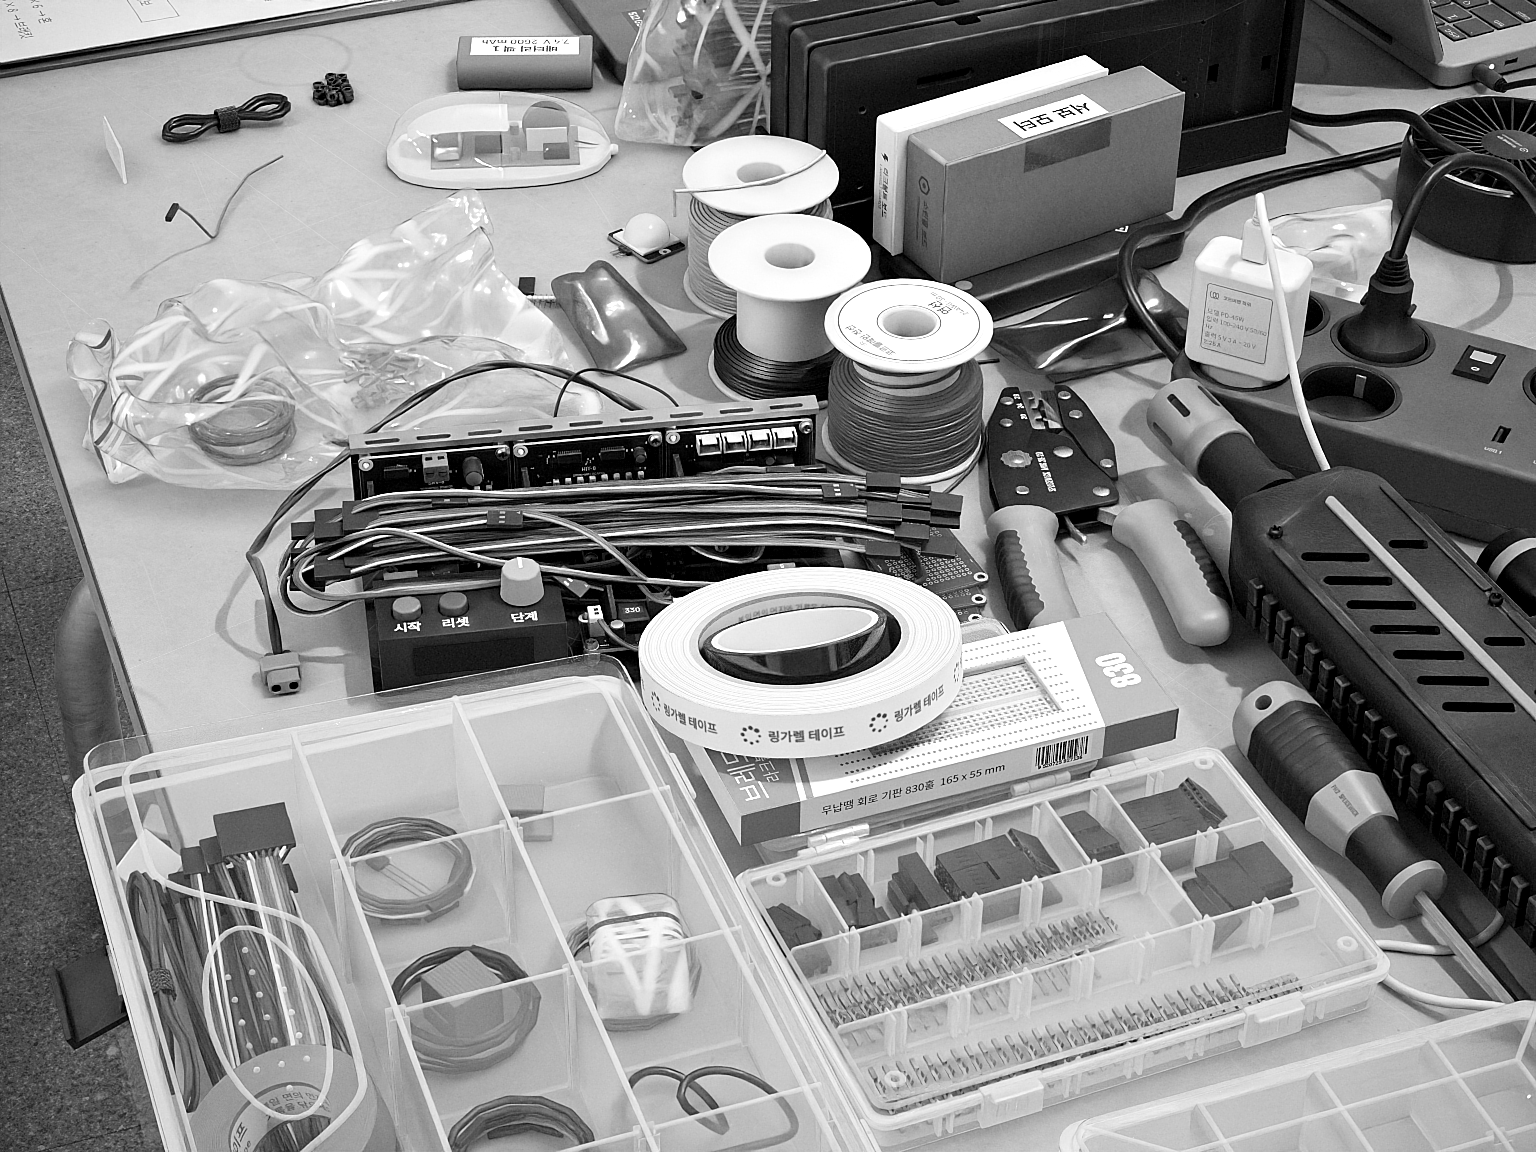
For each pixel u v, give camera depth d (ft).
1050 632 3.759
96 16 5.278
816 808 3.517
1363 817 3.552
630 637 3.860
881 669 3.566
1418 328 4.283
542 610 3.805
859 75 4.566
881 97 4.606
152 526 4.121
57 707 7.485
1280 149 4.976
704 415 4.090
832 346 4.381
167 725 3.784
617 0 5.304
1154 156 4.641
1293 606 3.758
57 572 7.927
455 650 3.782
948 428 4.188
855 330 4.173
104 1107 6.424
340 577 3.829
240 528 4.119
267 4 5.334
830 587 3.774
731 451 4.092
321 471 4.108
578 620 3.889
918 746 3.580
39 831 7.119
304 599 3.994
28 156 4.934
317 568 3.832
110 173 4.892
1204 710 3.831
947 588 4.003
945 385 4.190
